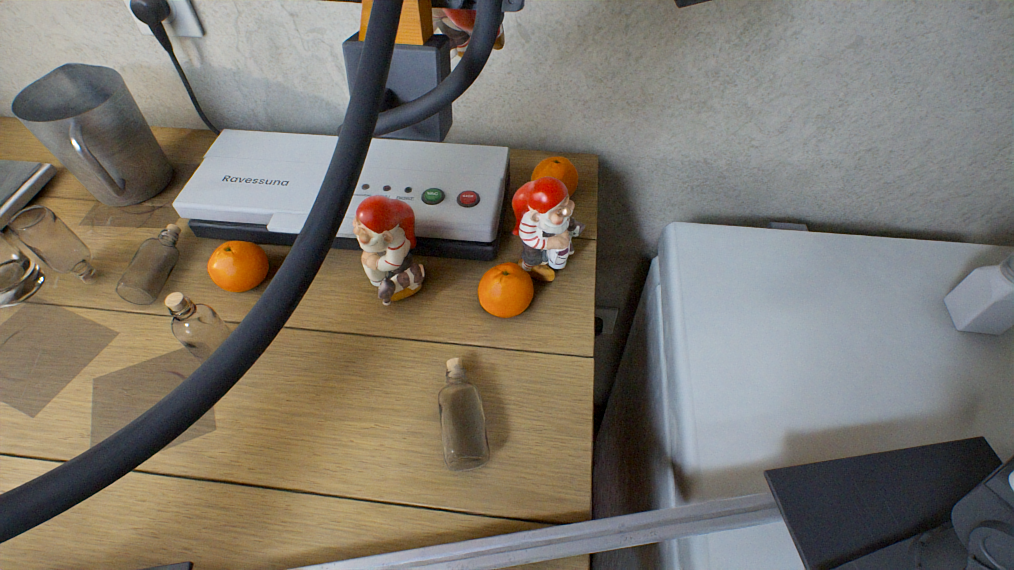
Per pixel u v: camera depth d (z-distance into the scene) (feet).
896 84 2.033
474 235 1.865
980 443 1.467
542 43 2.078
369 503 1.484
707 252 2.166
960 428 1.691
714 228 2.247
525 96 2.272
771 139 2.288
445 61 0.757
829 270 2.096
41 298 1.952
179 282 1.986
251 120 2.558
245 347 0.334
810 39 1.941
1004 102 2.036
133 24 2.232
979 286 1.828
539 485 1.505
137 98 2.538
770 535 1.509
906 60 1.958
